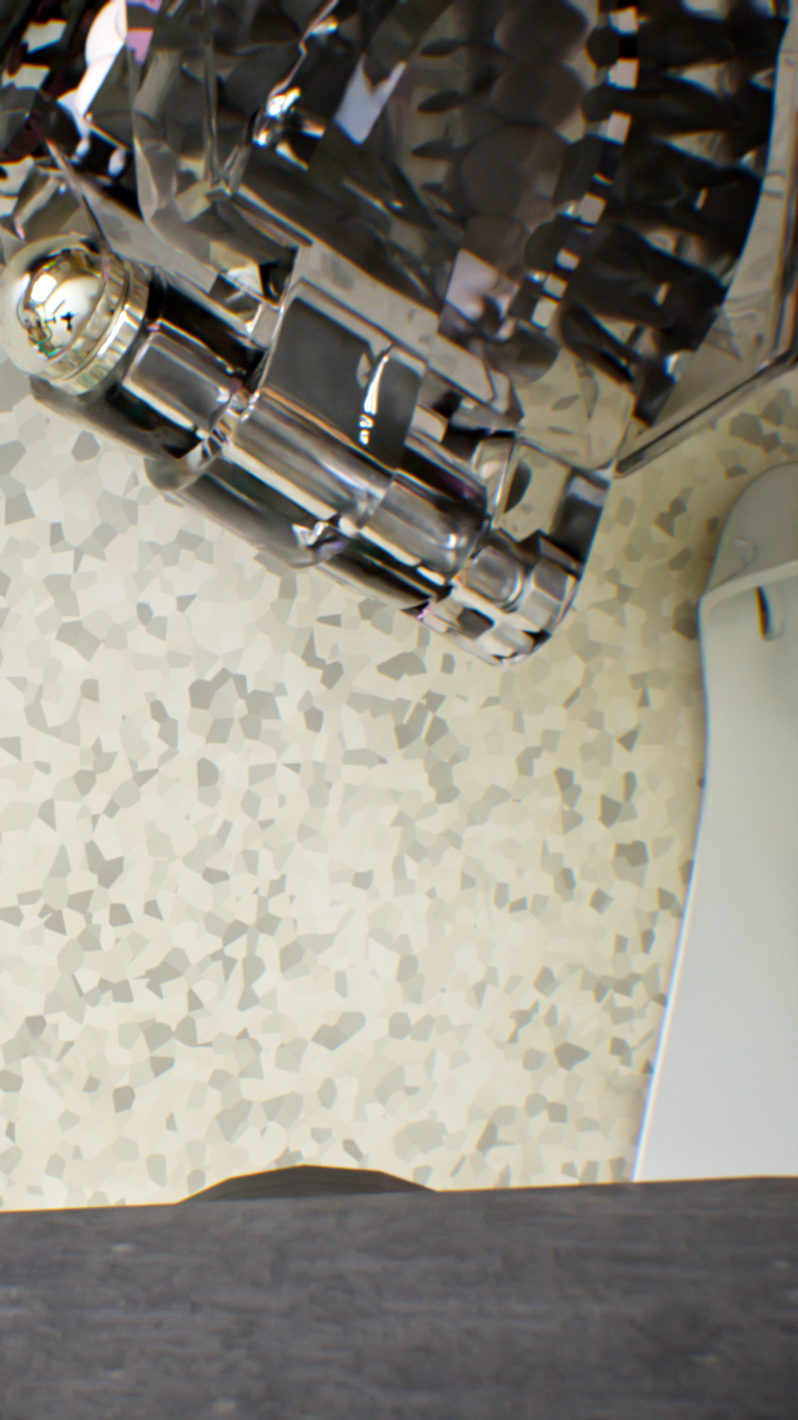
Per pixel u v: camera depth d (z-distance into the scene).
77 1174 0.384
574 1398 0.058
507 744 0.398
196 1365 0.060
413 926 0.397
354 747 0.390
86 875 0.378
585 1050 0.409
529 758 0.400
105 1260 0.063
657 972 0.412
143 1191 0.388
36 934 0.377
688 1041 0.411
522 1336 0.060
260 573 0.381
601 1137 0.412
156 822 0.381
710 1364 0.058
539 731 0.400
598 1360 0.059
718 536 0.406
